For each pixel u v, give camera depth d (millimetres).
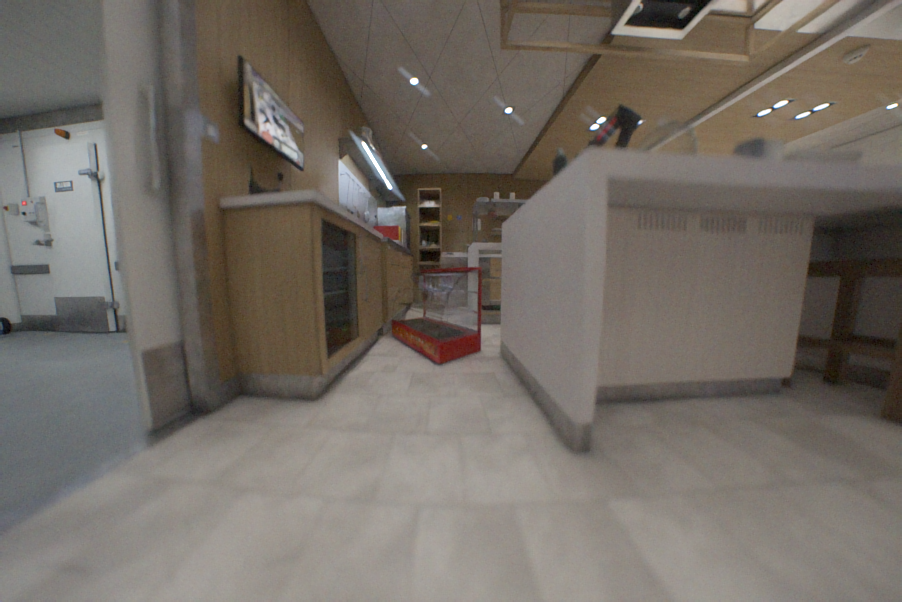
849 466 594
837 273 906
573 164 744
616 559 442
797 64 1740
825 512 480
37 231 2364
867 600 336
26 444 704
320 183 1950
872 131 2692
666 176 657
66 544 433
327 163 2062
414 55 2134
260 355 1094
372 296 1946
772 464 627
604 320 985
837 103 2175
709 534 465
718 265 943
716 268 944
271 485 627
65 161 2192
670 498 559
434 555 473
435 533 520
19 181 2308
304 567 440
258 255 1045
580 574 423
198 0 857
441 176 4944
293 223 1025
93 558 415
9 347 1815
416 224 5062
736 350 978
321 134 1932
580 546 473
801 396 981
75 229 2269
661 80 2129
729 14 1501
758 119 2521
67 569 394
